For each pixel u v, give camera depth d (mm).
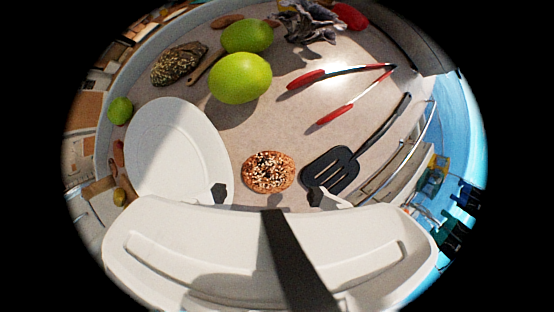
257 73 81
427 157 645
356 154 158
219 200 97
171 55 72
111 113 66
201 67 111
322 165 162
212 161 149
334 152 158
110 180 145
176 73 100
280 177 154
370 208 61
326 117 124
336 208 78
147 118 123
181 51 76
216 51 104
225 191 110
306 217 59
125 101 86
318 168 163
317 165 162
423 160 663
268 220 53
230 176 146
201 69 113
